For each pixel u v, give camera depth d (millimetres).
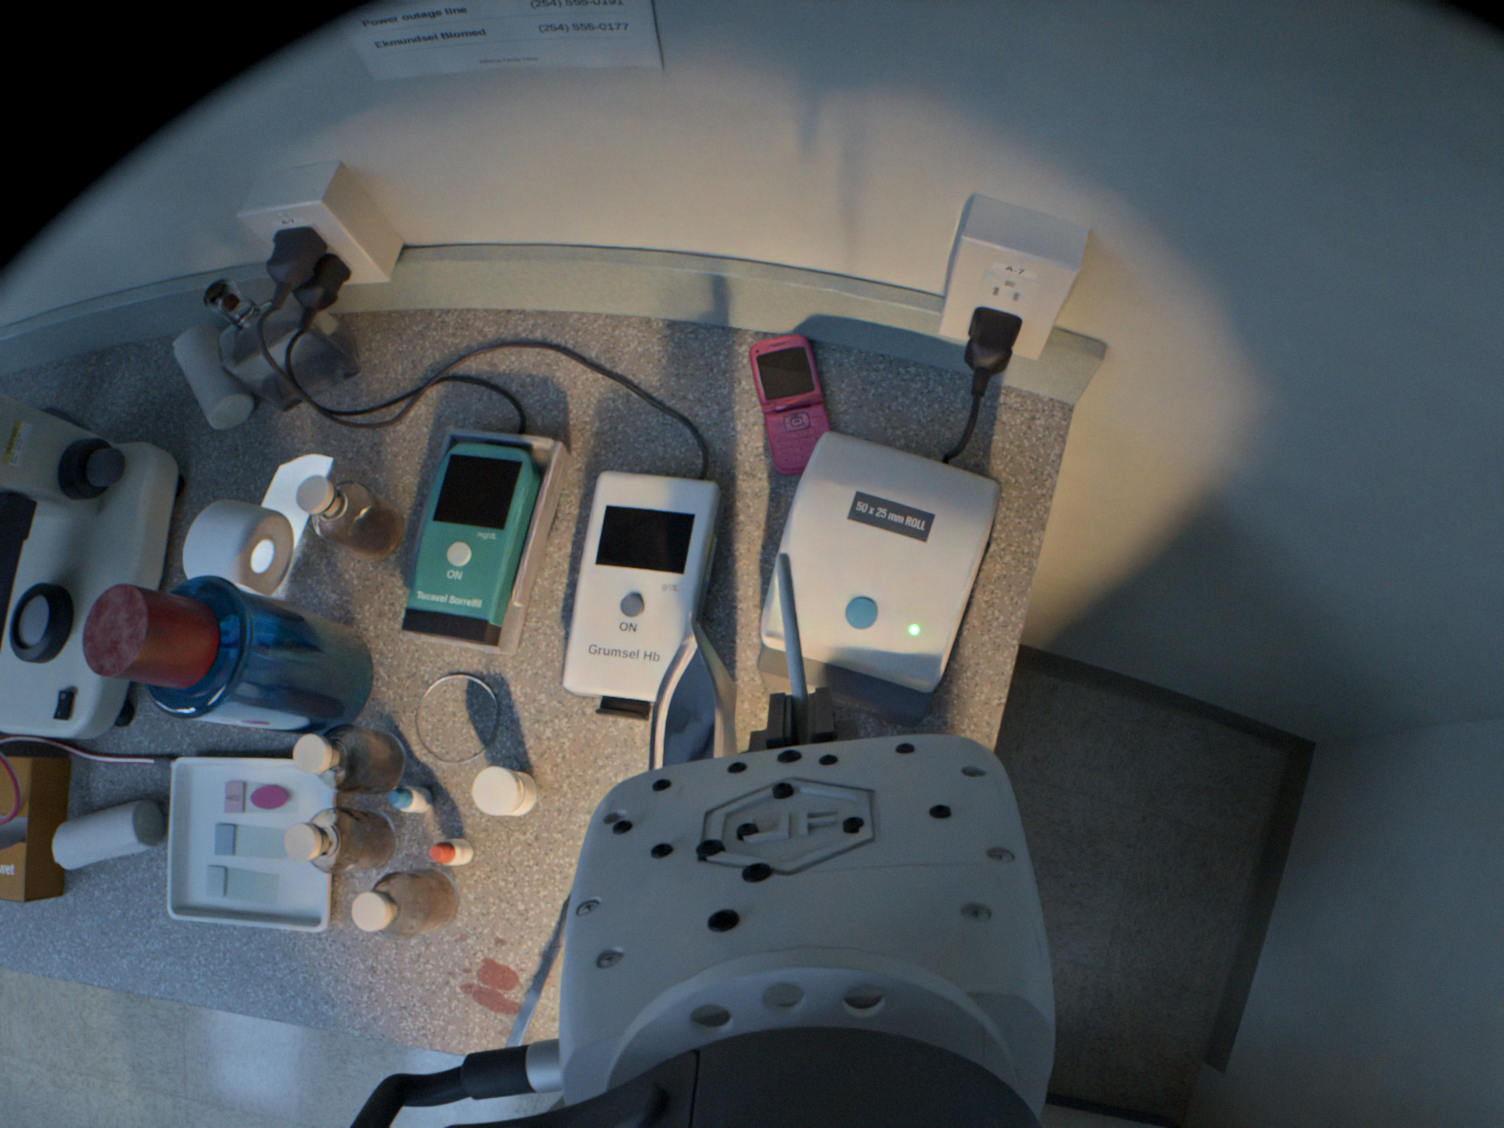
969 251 349
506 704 568
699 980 129
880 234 379
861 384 515
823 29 207
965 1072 119
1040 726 1449
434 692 558
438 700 561
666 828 177
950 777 184
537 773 588
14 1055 1409
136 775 539
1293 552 707
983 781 184
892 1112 106
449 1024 640
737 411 514
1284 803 1486
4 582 341
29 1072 1427
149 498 431
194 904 580
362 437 481
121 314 350
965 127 272
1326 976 1295
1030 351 445
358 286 401
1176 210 306
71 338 356
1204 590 877
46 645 434
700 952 147
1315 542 670
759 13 196
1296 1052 1351
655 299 452
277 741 552
